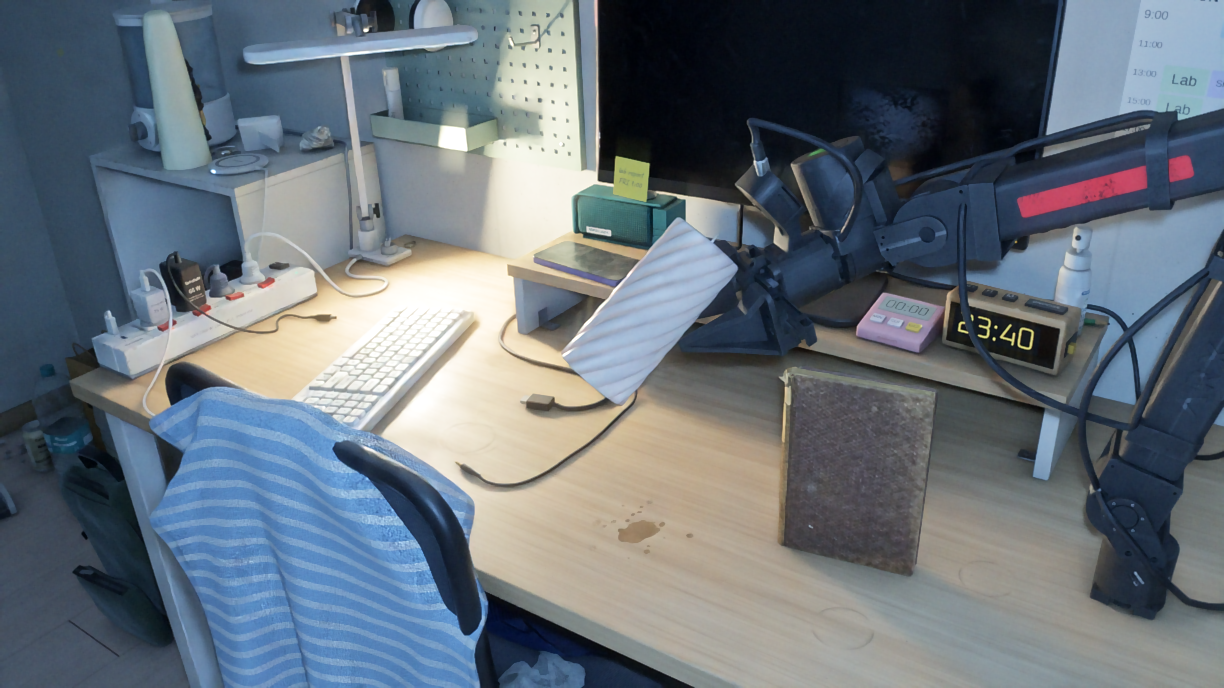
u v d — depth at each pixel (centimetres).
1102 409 116.1
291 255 164.8
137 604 181.0
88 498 177.1
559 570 93.8
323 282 159.5
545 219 160.0
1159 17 100.8
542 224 160.8
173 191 188.2
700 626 86.3
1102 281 114.7
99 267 253.2
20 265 258.6
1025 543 94.6
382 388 122.5
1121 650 81.5
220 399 90.5
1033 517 98.2
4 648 190.4
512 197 162.2
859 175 76.1
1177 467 78.5
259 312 146.0
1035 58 97.6
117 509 174.2
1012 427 113.3
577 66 143.4
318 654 95.9
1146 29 101.9
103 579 183.9
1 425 262.7
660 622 87.0
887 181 84.4
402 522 84.0
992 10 98.3
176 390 101.9
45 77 232.4
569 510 102.3
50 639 192.4
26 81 238.4
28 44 231.1
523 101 151.0
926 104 104.8
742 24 112.9
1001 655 81.7
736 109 116.7
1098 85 106.8
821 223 85.2
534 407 120.8
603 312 81.9
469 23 151.0
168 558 144.7
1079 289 106.7
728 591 90.3
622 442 113.6
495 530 99.7
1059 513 98.6
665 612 88.1
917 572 91.6
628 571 93.3
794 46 110.5
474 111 157.4
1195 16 98.9
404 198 177.0
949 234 79.5
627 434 115.1
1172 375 75.9
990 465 106.7
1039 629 84.2
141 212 183.7
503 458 111.4
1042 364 101.9
